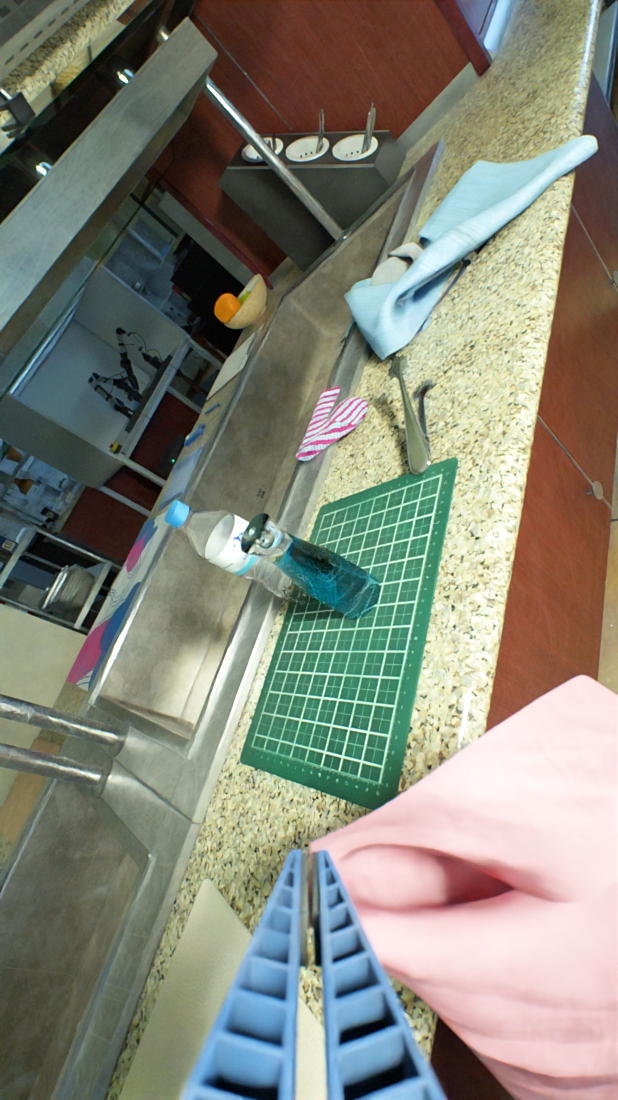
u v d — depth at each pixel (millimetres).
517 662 802
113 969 518
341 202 1285
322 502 701
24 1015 883
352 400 756
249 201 1358
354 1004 84
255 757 528
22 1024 880
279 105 1295
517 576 834
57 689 2466
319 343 1565
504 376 521
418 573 471
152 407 4002
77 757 930
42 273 740
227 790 543
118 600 1334
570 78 750
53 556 5249
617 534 1283
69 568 3024
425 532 492
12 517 2624
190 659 1166
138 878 555
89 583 2893
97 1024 494
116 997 491
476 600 409
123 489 4789
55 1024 910
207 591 1215
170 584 1157
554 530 944
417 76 1156
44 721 732
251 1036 84
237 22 1164
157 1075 418
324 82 1221
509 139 816
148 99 891
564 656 910
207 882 490
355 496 631
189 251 4277
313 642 548
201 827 547
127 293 4062
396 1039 77
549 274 564
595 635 1008
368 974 96
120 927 535
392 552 517
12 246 717
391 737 401
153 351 4638
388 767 389
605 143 1475
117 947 529
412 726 395
